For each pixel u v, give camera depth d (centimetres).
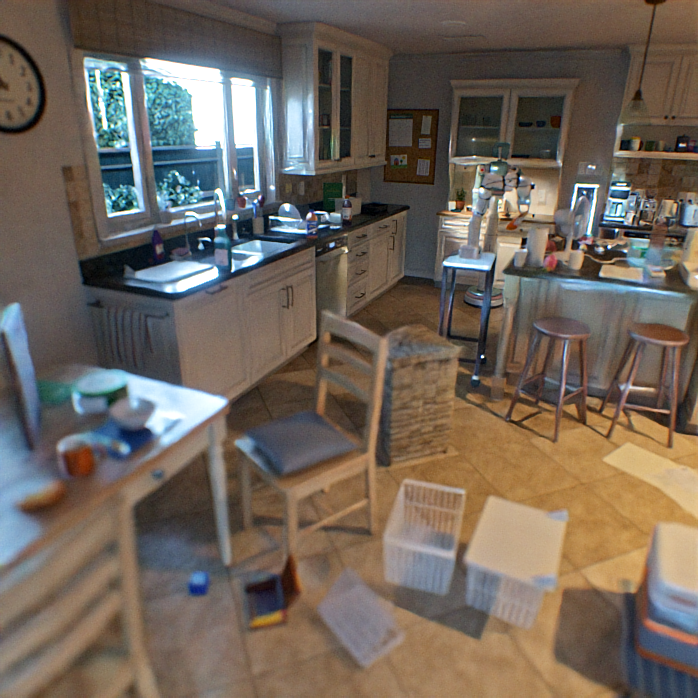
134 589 125.9
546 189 564.0
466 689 174.0
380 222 520.7
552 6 331.5
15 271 257.2
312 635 192.0
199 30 330.9
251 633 192.4
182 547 231.2
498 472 285.5
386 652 186.2
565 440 315.8
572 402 360.1
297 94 423.7
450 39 459.8
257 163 438.5
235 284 318.9
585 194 548.8
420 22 391.7
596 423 334.8
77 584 109.7
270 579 209.6
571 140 539.9
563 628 196.0
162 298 272.3
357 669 180.1
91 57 282.5
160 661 181.4
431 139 594.9
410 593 210.2
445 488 234.7
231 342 325.6
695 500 265.1
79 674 128.9
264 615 199.0
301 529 242.9
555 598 208.7
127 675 133.5
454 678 177.5
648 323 317.4
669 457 300.5
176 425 179.7
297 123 432.2
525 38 450.5
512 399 331.7
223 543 216.5
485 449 305.8
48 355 281.8
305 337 416.5
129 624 128.4
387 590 211.4
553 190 561.6
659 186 521.6
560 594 210.5
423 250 644.4
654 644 179.6
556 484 276.4
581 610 203.5
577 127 533.7
